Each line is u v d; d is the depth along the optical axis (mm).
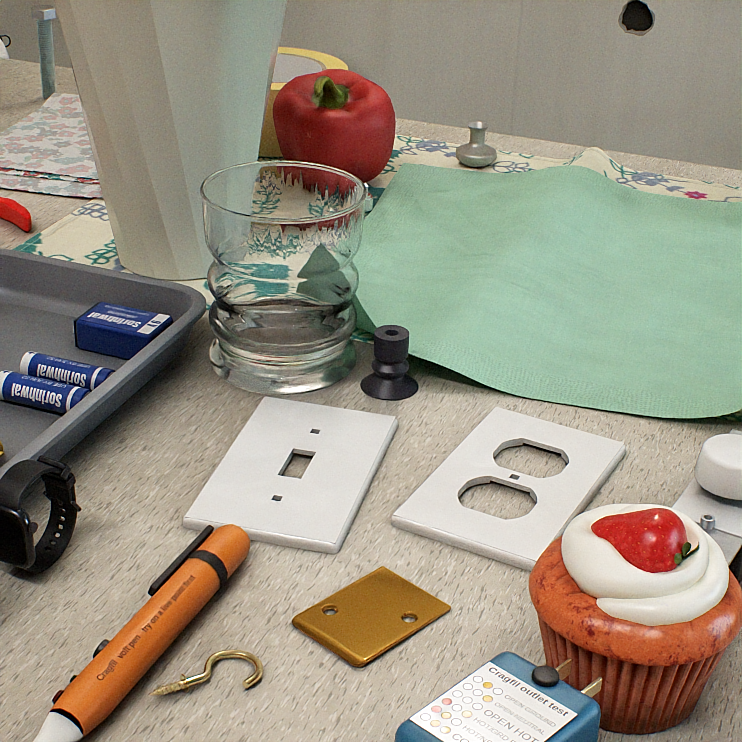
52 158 986
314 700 505
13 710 495
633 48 2509
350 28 2690
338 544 585
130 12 718
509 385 716
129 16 719
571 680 492
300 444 653
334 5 2681
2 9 2958
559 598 483
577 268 842
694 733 497
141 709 498
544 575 495
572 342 762
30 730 487
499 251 845
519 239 859
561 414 697
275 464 637
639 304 810
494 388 718
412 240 882
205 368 727
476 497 627
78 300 770
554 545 511
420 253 864
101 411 658
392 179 979
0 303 777
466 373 714
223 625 541
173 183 778
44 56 1103
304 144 928
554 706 444
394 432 674
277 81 1084
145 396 698
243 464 636
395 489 631
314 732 491
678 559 477
